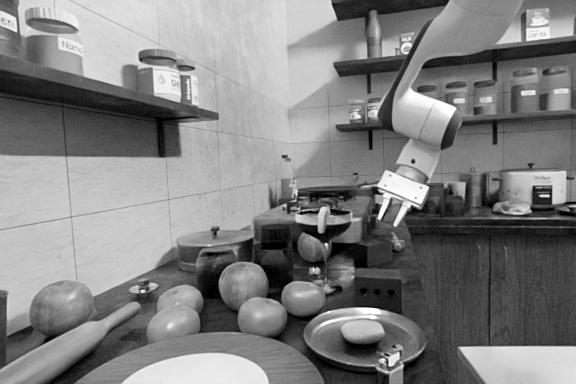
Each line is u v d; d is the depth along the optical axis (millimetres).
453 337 1450
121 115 766
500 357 569
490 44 596
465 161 1835
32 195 569
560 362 549
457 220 1389
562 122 1699
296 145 2082
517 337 1382
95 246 691
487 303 1403
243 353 383
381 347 447
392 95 760
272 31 1790
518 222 1329
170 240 931
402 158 840
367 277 573
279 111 1880
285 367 353
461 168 1843
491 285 1394
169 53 768
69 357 412
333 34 1972
